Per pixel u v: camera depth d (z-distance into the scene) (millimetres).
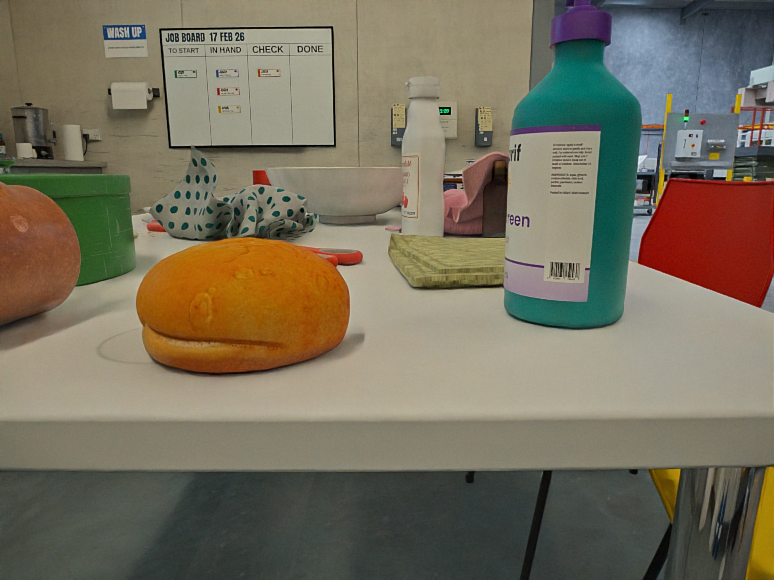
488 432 197
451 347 271
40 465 200
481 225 728
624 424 197
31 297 296
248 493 1377
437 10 3585
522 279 307
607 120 272
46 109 3430
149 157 3801
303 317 235
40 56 3642
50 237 303
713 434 198
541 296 300
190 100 3699
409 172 678
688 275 1160
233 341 225
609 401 206
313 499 1352
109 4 3569
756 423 197
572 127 274
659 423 197
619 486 1397
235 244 253
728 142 8182
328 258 477
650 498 1343
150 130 3759
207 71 3656
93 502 1336
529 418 197
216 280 226
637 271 474
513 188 307
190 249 255
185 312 222
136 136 3768
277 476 1455
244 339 225
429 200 671
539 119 283
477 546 1177
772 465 202
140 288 247
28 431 197
